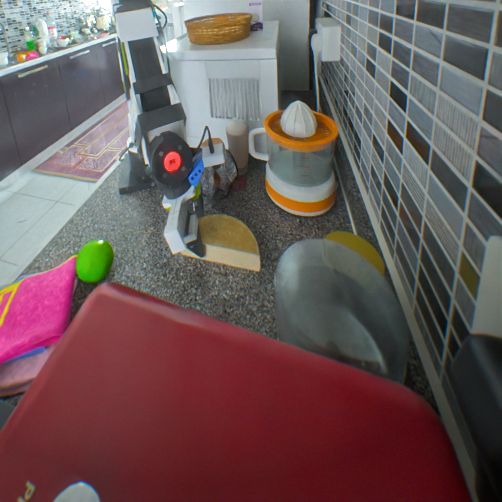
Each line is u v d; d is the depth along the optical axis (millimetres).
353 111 547
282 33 1092
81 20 3829
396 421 105
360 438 103
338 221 491
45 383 129
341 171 578
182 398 119
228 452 103
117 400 121
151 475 100
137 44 473
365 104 464
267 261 435
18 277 456
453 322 225
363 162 482
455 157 219
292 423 108
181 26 1238
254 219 516
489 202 183
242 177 632
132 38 473
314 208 493
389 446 100
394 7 335
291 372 122
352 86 552
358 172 516
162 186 432
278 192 522
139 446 107
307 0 1034
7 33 2804
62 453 108
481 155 189
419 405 110
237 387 120
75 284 426
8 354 334
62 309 377
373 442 101
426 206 266
